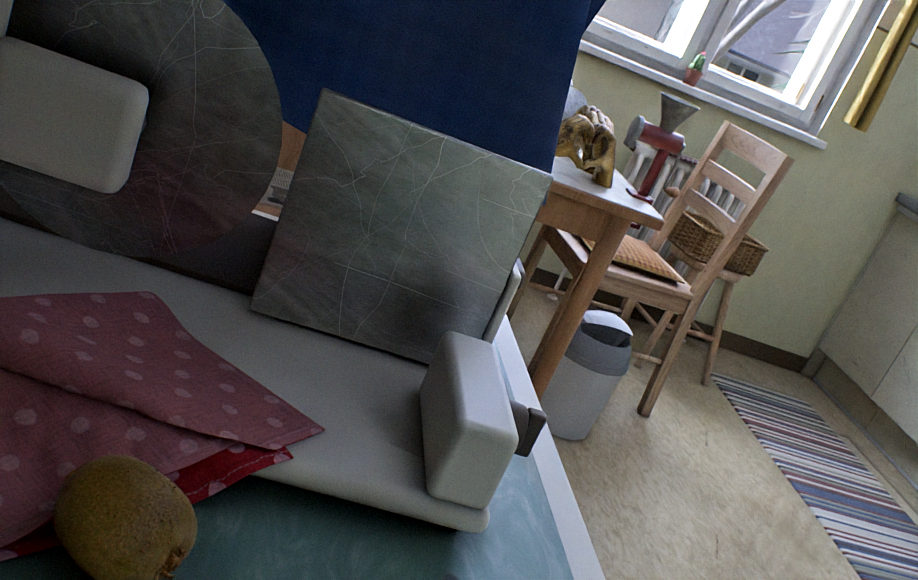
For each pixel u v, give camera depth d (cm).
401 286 55.6
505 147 81.6
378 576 41.9
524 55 78.4
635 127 212.2
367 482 44.5
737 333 401.1
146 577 34.0
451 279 55.8
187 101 50.4
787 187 374.0
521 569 46.7
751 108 365.6
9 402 39.9
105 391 40.9
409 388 54.8
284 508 43.6
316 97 77.3
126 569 33.5
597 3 79.9
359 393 51.8
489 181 53.4
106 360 42.2
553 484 56.3
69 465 39.0
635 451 272.0
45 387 41.0
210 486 41.7
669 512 246.1
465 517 45.7
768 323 400.9
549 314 352.9
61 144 45.3
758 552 245.7
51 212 52.2
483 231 54.6
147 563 33.7
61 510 34.0
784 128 358.8
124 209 52.6
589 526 223.4
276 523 42.4
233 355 50.2
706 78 354.8
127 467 35.2
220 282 57.1
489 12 77.7
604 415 286.7
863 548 272.1
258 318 55.4
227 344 51.1
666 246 372.3
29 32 48.1
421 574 43.2
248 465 42.3
